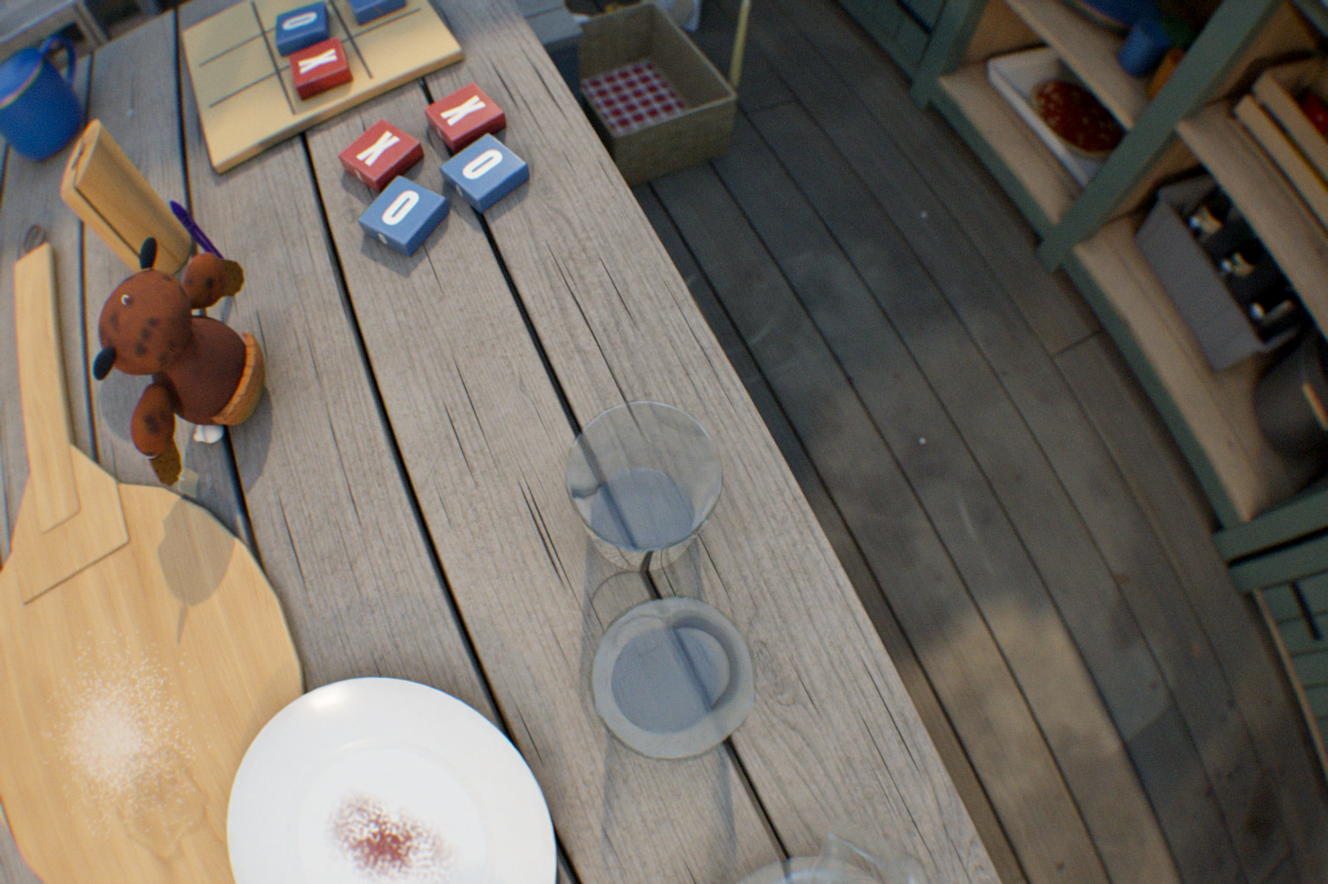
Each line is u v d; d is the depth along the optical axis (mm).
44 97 495
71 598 399
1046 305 1377
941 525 1206
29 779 351
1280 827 987
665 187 1444
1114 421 1288
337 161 539
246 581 411
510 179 514
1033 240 1436
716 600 425
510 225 517
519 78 573
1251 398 1186
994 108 1419
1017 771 1054
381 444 454
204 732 376
